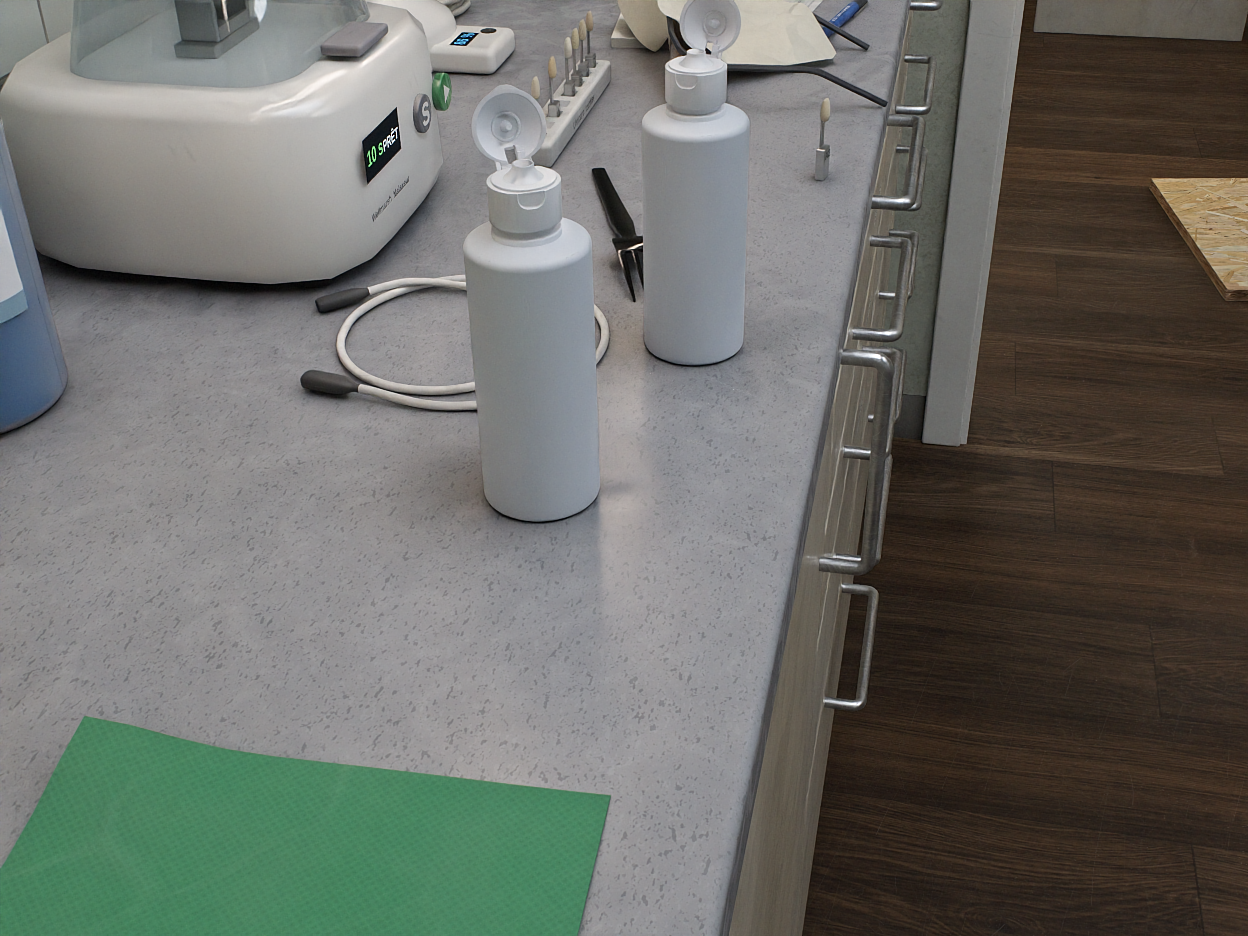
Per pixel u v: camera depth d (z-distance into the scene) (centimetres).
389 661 52.4
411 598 55.4
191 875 44.1
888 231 173.7
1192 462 223.5
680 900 43.2
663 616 54.3
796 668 84.4
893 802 166.2
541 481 58.1
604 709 50.1
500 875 43.9
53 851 45.0
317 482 62.2
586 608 54.7
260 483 62.2
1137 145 333.2
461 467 63.0
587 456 58.8
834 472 104.7
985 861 158.8
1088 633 190.3
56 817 45.9
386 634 53.7
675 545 58.0
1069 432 231.4
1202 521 210.6
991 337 258.1
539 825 45.7
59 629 54.3
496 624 54.1
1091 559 203.6
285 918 42.6
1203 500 215.0
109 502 61.3
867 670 134.3
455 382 69.1
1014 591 198.0
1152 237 291.7
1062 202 307.0
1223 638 189.0
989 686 182.2
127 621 54.6
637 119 98.4
